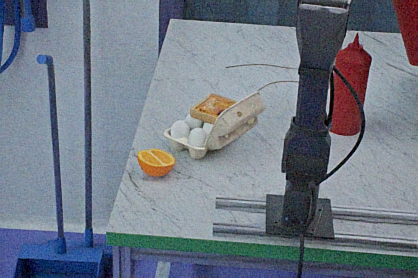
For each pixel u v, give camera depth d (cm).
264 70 216.6
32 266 276.5
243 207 159.2
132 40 262.4
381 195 166.8
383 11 355.9
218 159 176.0
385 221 158.4
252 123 176.3
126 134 280.0
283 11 351.2
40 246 271.3
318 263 153.4
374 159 179.1
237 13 346.8
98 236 296.1
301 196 146.3
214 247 151.9
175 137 175.5
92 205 295.5
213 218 157.0
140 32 260.9
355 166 176.1
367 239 150.2
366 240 150.2
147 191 164.0
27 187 292.7
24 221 300.0
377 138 187.3
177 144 176.1
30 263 275.9
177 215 157.3
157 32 260.7
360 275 154.1
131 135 280.1
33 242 291.6
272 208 156.2
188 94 202.3
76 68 268.3
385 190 168.5
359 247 151.3
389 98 205.3
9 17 260.0
